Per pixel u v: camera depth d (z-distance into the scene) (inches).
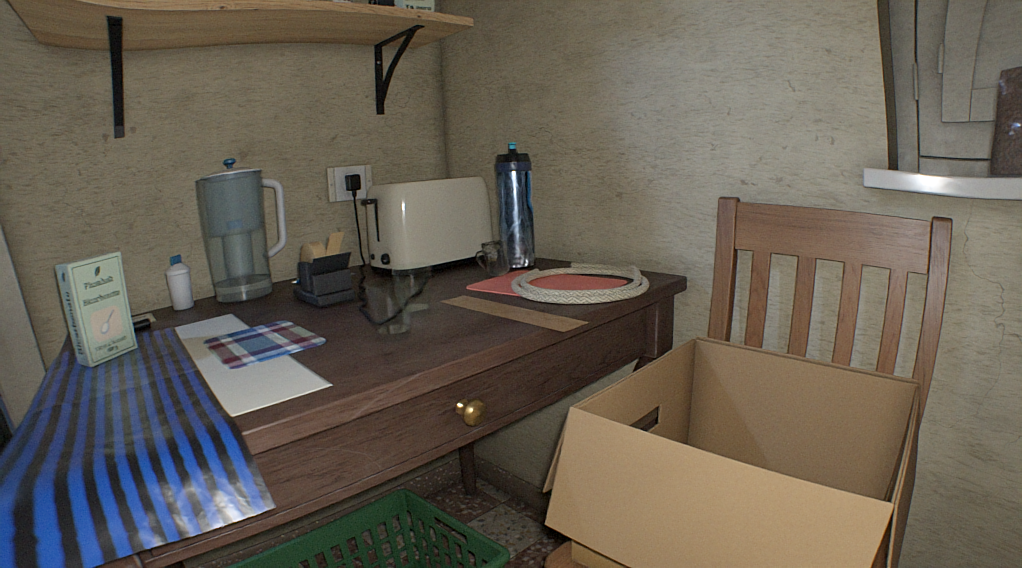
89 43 26.64
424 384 20.96
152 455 13.30
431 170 53.68
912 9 27.80
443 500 58.33
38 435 13.56
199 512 13.06
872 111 24.57
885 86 23.93
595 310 28.59
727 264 32.15
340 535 39.09
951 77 26.70
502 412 26.63
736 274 34.40
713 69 31.82
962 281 22.48
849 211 25.93
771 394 26.99
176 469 13.36
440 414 23.71
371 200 39.31
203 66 34.69
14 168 25.89
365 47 45.49
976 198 21.02
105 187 30.71
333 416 18.13
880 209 25.83
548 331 25.94
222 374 20.80
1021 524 21.83
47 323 28.58
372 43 45.22
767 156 30.77
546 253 47.14
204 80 35.11
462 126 51.67
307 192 44.37
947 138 28.41
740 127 31.63
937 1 26.55
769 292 32.82
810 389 25.14
